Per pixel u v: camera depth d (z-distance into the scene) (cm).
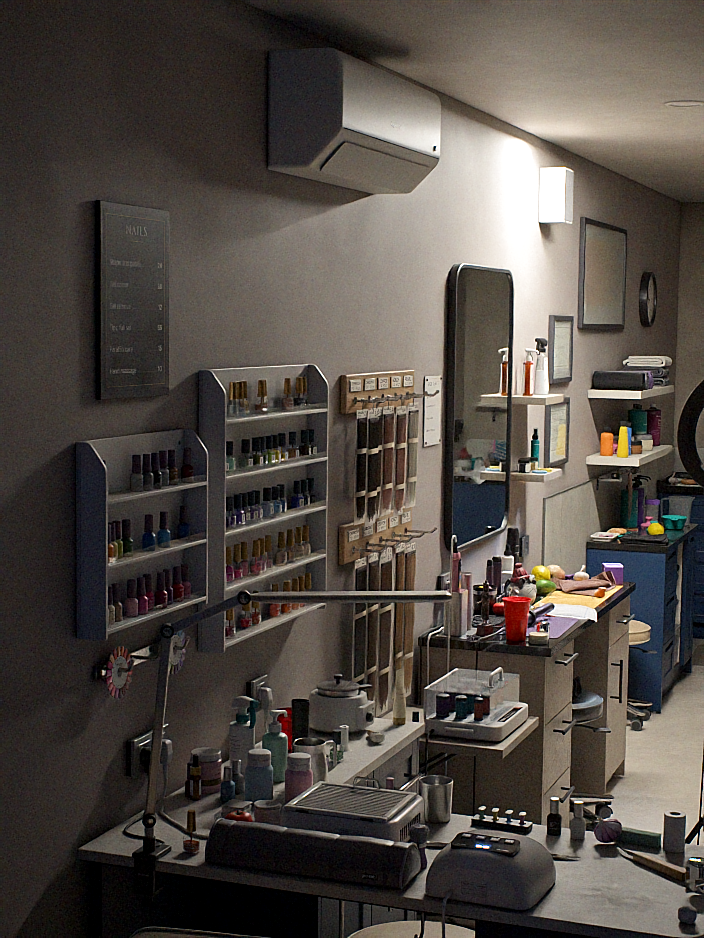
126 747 340.0
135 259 331.9
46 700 309.3
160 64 341.2
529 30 410.7
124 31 326.1
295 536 414.1
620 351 817.7
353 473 462.0
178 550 356.7
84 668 322.5
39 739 307.6
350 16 394.9
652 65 463.4
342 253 446.0
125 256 327.9
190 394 361.5
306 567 427.7
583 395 741.4
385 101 415.1
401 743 406.8
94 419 321.8
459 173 545.2
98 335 320.1
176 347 354.0
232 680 389.8
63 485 311.7
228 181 375.1
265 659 408.2
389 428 475.8
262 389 387.1
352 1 376.5
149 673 348.9
